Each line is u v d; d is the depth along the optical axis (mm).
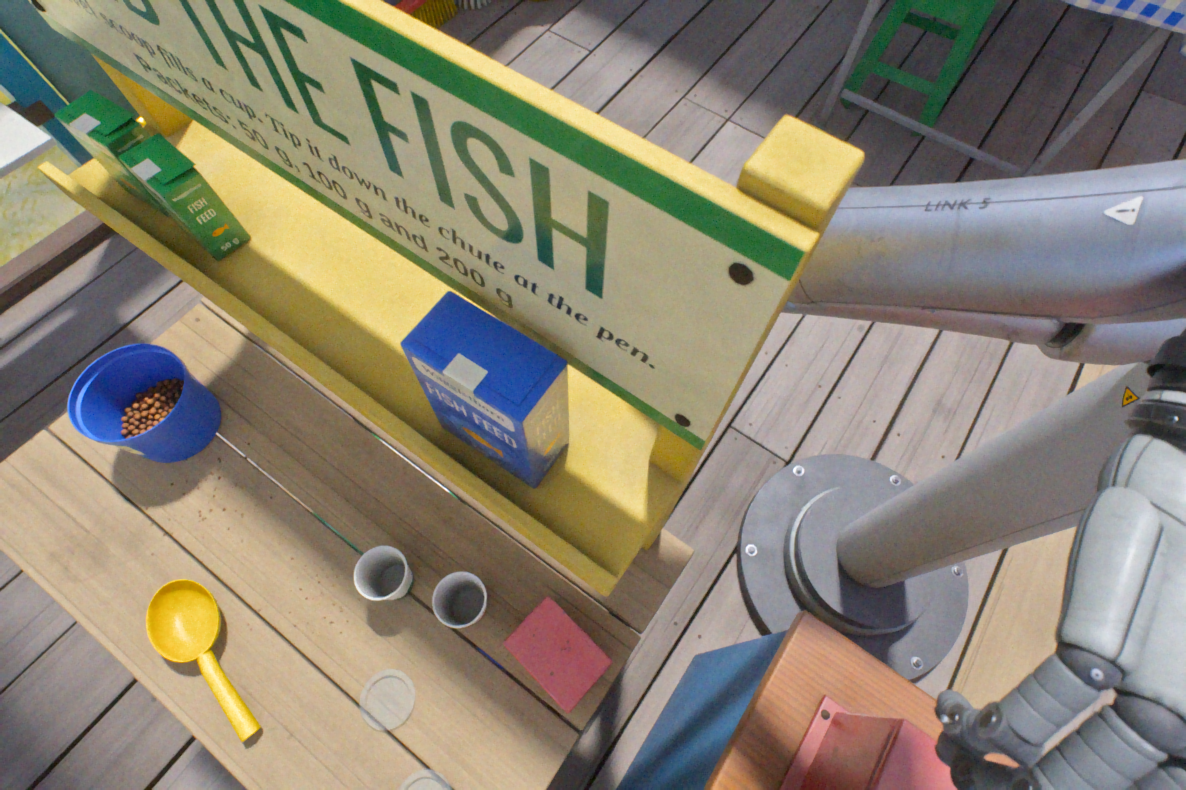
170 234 638
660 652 1469
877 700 679
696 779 796
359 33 300
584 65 2339
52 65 1624
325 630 755
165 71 502
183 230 635
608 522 519
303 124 418
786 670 690
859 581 1400
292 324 595
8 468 834
